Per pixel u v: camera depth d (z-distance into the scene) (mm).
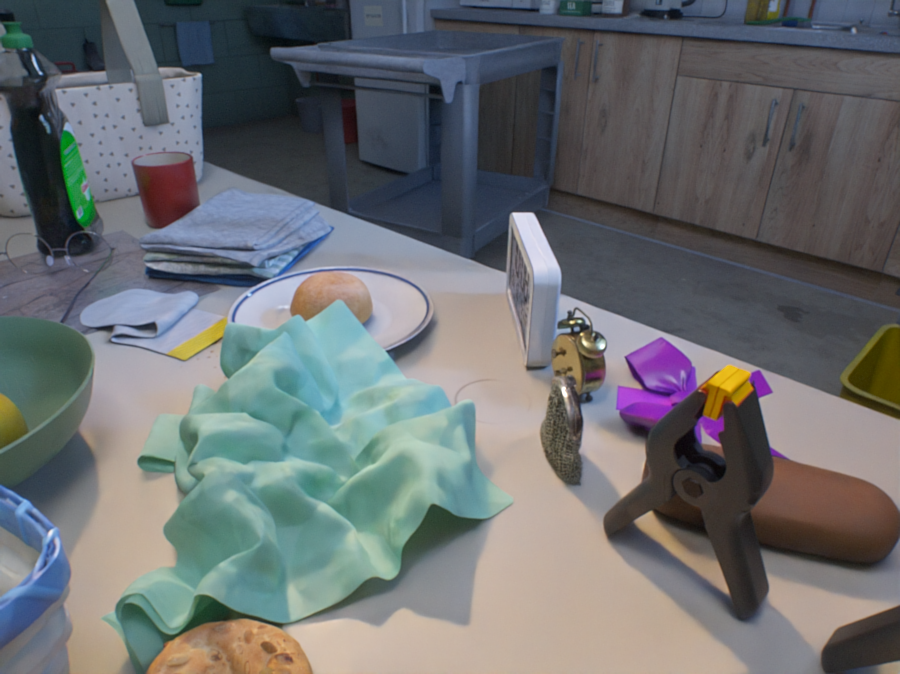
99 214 961
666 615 368
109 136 969
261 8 4475
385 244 866
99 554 402
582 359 522
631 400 554
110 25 1003
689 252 2805
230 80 4901
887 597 379
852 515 390
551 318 564
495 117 3200
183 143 1048
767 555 407
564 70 2842
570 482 460
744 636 356
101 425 516
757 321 2250
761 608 372
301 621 362
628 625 362
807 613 369
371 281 732
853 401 1152
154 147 1021
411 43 2710
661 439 356
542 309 559
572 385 460
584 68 2772
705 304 2362
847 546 387
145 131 1000
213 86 4821
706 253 2759
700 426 523
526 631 358
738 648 350
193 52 4549
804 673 337
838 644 326
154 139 1016
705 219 2641
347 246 858
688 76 2496
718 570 396
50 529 268
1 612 228
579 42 2702
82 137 946
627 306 2341
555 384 478
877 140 2130
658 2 2679
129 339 631
